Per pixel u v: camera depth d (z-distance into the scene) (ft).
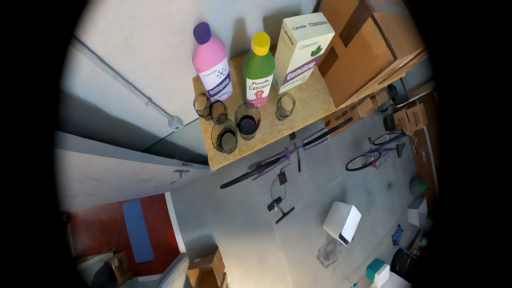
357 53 0.957
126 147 2.064
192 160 5.423
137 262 5.564
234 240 5.939
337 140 6.599
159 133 2.363
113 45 0.703
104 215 5.871
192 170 3.777
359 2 0.706
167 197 6.176
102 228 5.731
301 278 5.612
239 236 5.968
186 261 5.508
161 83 1.408
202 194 6.227
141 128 1.897
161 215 6.037
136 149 2.351
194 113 2.429
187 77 1.573
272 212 6.126
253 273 5.696
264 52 0.804
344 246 5.787
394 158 6.448
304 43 0.886
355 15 0.800
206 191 6.249
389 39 0.613
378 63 0.776
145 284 5.035
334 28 1.096
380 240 5.711
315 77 1.619
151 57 1.048
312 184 6.293
